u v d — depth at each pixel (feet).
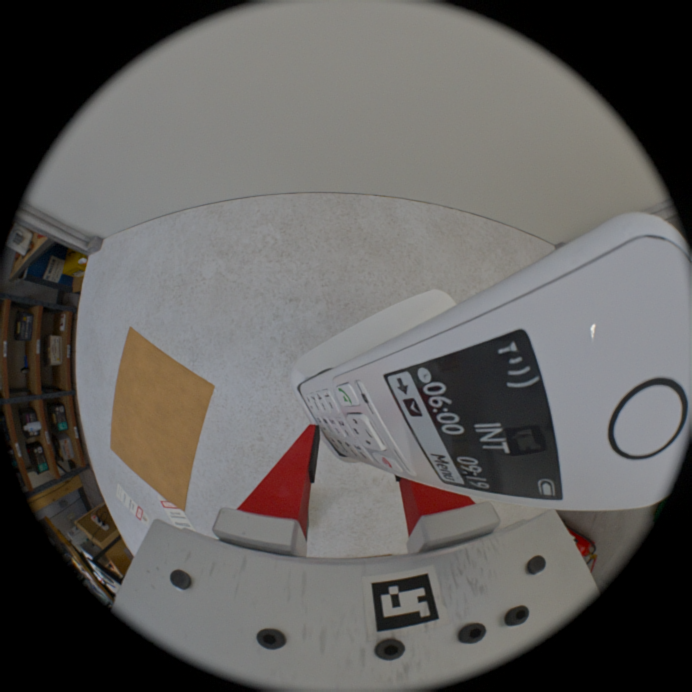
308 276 1.232
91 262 1.081
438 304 0.475
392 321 0.454
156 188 0.857
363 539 1.190
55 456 2.151
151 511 1.054
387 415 0.189
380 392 0.184
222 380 1.173
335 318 1.235
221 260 1.196
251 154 0.841
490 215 1.306
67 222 0.606
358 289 1.250
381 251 1.270
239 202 1.217
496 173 0.863
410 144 0.806
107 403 1.071
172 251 1.169
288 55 0.297
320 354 0.431
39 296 2.058
